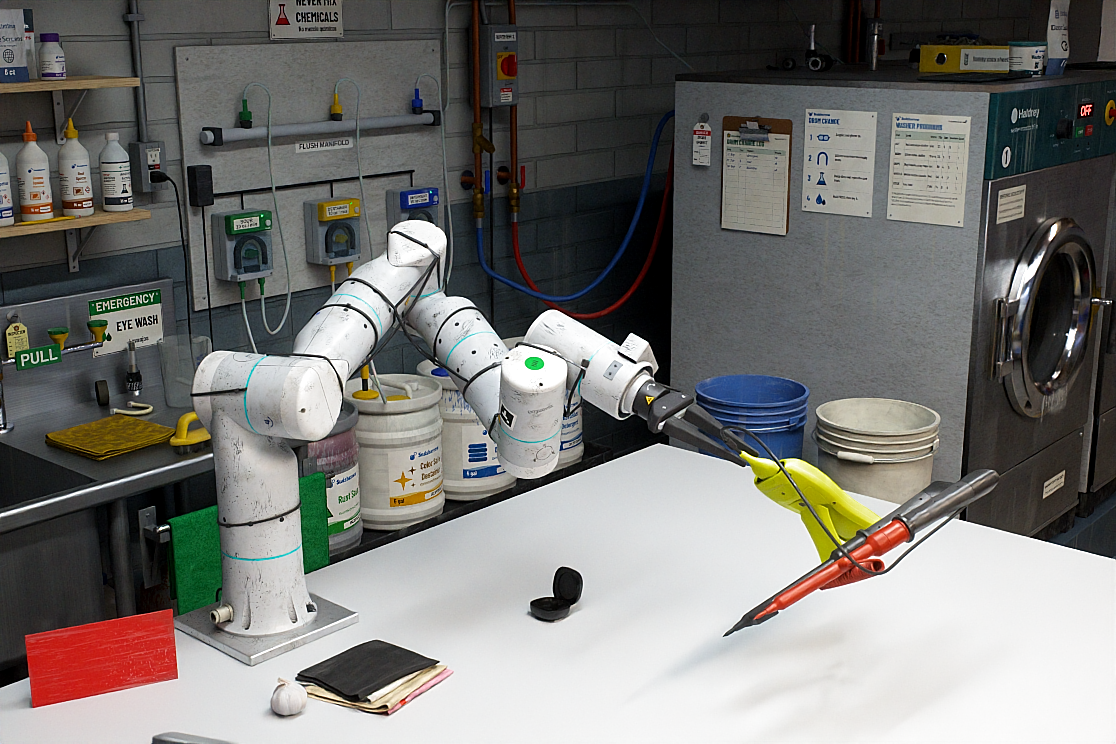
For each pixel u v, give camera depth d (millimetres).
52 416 3197
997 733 1845
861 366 3797
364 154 3872
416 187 4000
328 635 2143
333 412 2062
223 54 3468
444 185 4151
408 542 2515
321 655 2077
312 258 3755
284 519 2093
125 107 3300
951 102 3477
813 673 2013
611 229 4793
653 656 2068
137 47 3272
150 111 3353
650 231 4970
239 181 3568
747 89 3862
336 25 3735
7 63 2892
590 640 2122
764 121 3837
